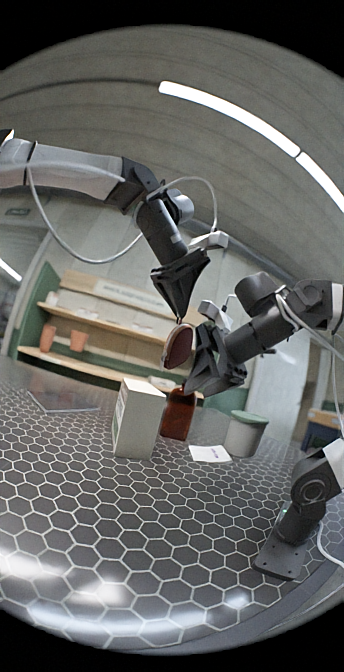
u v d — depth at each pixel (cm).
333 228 119.6
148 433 36.9
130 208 24.3
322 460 13.5
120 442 34.8
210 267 199.8
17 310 138.0
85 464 27.4
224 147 91.2
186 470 34.9
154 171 136.6
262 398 200.6
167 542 13.2
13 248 339.7
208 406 186.1
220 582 6.0
